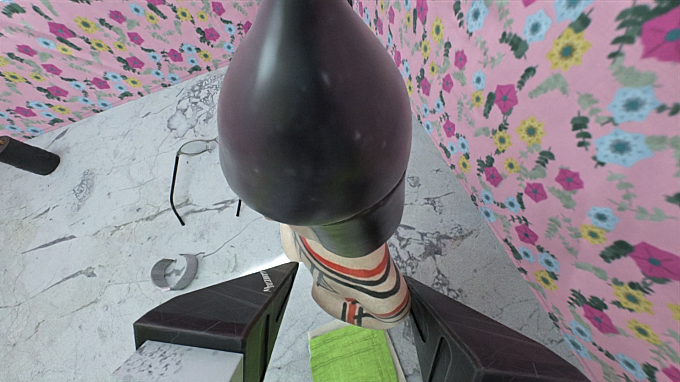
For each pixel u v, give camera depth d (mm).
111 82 449
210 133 430
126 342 304
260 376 65
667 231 136
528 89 186
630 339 181
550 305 252
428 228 315
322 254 74
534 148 201
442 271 292
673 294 144
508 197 253
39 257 370
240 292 66
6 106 419
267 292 69
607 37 130
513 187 241
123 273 342
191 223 361
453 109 287
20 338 322
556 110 171
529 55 175
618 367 200
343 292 82
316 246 74
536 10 159
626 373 195
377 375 248
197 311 53
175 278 330
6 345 321
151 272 315
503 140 230
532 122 193
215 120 441
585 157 164
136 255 351
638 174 139
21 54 365
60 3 333
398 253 307
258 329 55
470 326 63
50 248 374
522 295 272
